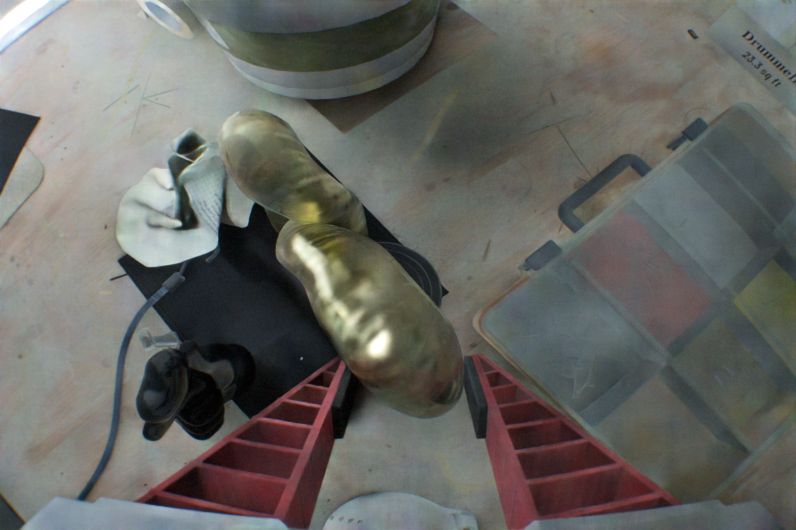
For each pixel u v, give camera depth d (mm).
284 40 380
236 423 469
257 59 430
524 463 75
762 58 495
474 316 472
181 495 65
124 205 490
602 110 521
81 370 477
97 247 498
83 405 470
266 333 482
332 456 464
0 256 497
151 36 540
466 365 120
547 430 86
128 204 490
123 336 483
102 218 503
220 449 76
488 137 515
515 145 513
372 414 471
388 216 502
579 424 412
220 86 526
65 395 472
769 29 458
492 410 91
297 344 480
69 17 549
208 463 72
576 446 76
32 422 466
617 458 70
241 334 482
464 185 507
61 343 481
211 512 58
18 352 479
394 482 460
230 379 398
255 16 341
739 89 528
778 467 454
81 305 488
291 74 454
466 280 491
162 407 301
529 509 58
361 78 481
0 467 456
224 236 498
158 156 514
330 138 515
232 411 471
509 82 525
